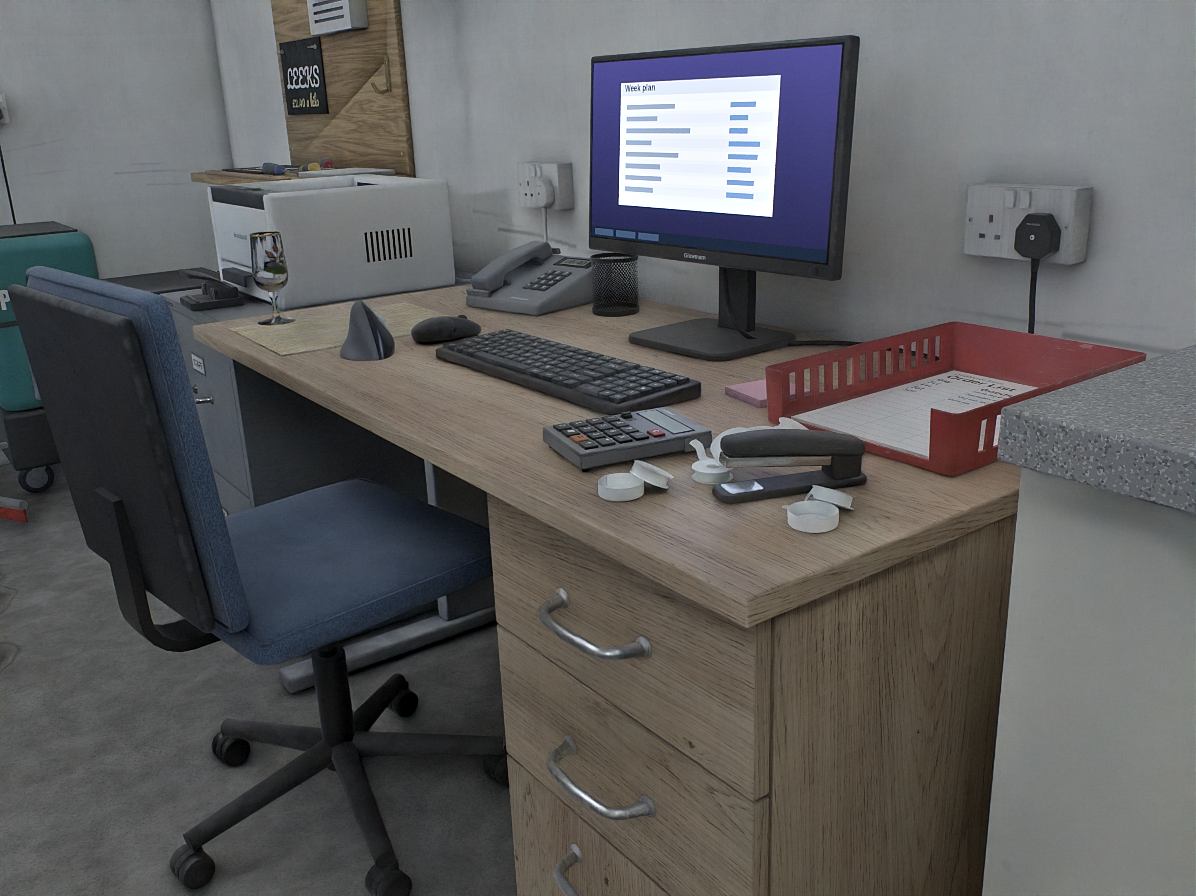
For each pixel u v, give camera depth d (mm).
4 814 1735
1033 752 814
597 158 1655
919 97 1411
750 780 855
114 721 1989
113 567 1413
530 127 2169
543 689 1114
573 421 1222
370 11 2589
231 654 2218
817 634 854
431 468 2129
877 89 1462
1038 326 1342
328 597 1416
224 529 1260
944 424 989
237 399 2006
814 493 920
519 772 1206
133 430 1224
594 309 1810
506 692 1189
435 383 1411
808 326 1662
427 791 1752
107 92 3424
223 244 2270
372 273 2153
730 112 1428
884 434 1112
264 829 1675
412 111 2563
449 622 2233
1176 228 1180
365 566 1505
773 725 848
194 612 1286
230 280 2192
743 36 1642
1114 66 1197
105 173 3475
